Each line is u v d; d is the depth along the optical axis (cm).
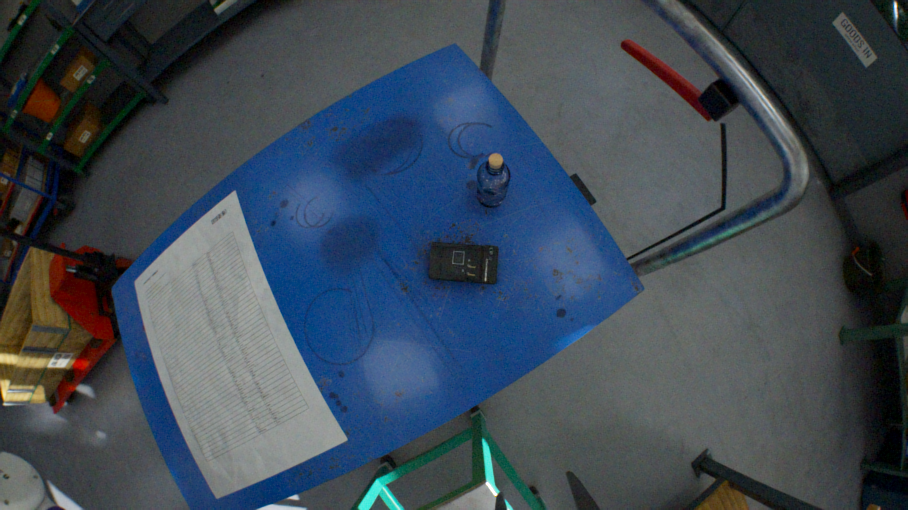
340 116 47.5
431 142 46.0
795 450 96.7
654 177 125.2
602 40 141.2
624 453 104.2
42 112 77.4
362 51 142.1
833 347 105.6
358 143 46.4
